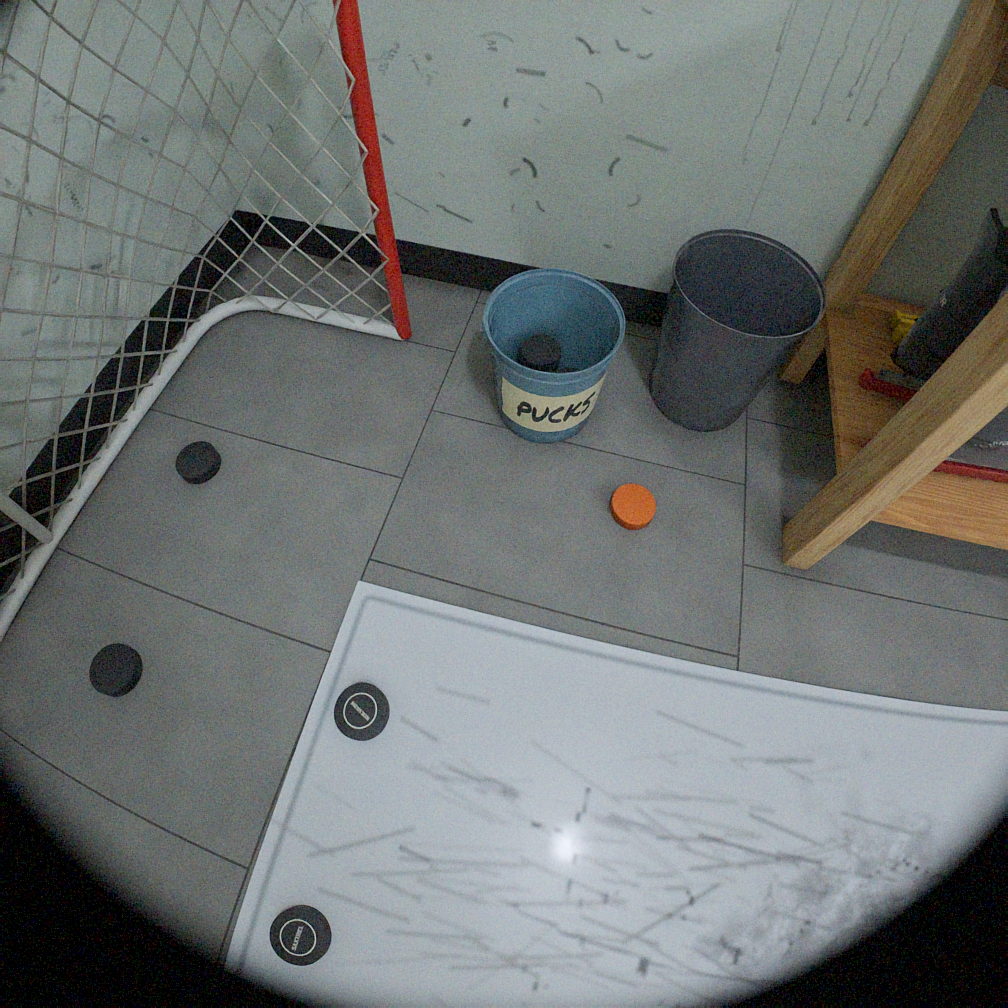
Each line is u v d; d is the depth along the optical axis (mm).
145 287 1070
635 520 945
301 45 929
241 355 1159
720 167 922
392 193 1142
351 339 1193
